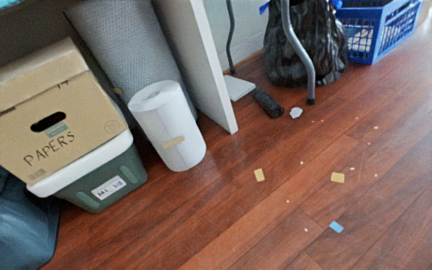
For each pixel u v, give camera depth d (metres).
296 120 0.851
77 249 0.708
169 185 0.796
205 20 0.631
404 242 0.470
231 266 0.535
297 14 0.835
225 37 1.267
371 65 0.970
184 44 0.797
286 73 0.985
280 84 1.035
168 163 0.821
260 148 0.798
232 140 0.875
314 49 0.868
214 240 0.596
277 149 0.770
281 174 0.689
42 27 0.839
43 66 0.510
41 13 0.820
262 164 0.741
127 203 0.792
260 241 0.559
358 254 0.478
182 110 0.714
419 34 1.038
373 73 0.924
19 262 0.644
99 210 0.790
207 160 0.833
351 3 1.252
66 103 0.574
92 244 0.705
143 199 0.783
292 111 0.898
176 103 0.685
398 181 0.567
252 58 1.399
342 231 0.520
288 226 0.565
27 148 0.571
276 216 0.594
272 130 0.849
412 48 0.973
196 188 0.748
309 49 0.875
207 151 0.871
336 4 0.816
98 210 0.788
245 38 1.341
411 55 0.938
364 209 0.542
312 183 0.635
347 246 0.495
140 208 0.757
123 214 0.759
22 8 0.788
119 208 0.785
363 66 0.982
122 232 0.705
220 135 0.921
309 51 0.880
